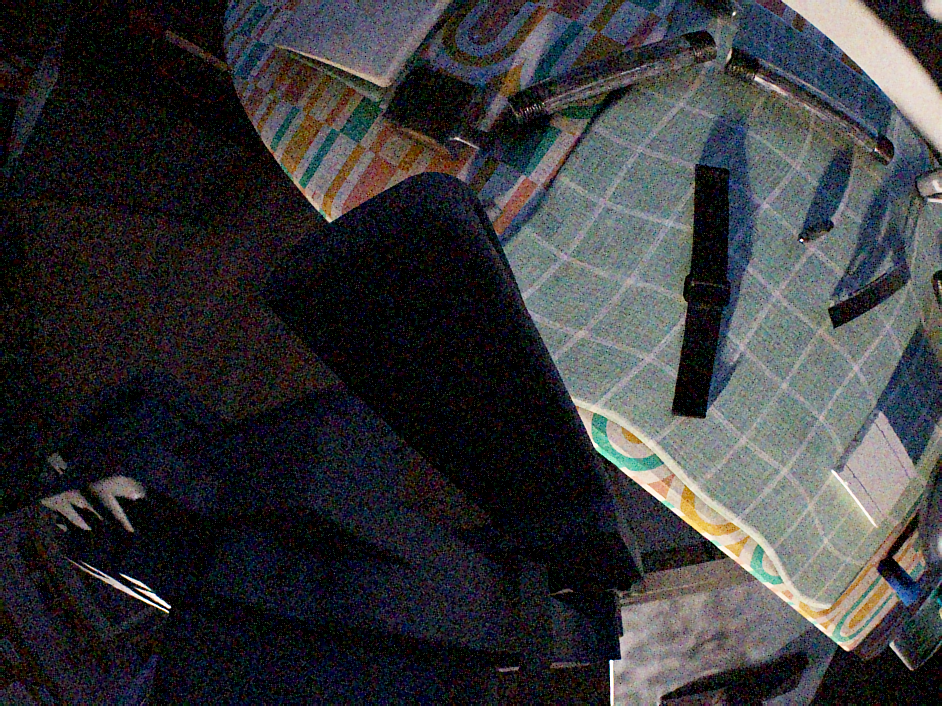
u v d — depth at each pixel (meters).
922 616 0.135
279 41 0.255
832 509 0.187
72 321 1.927
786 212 0.190
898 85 0.264
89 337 1.849
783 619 0.271
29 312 2.162
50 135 0.676
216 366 1.495
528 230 0.238
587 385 0.235
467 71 0.242
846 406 0.184
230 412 1.490
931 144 0.271
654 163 0.213
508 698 1.241
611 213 0.224
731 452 0.211
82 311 1.867
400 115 0.226
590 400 0.235
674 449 0.222
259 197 1.374
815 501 0.192
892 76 0.263
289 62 0.283
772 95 0.178
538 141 0.233
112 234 1.712
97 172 0.929
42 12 0.554
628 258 0.223
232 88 1.398
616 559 0.061
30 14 0.505
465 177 0.249
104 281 1.756
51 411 2.180
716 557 0.755
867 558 0.172
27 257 2.257
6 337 2.018
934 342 0.151
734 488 0.211
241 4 0.298
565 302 0.236
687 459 0.219
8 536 1.229
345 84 0.269
